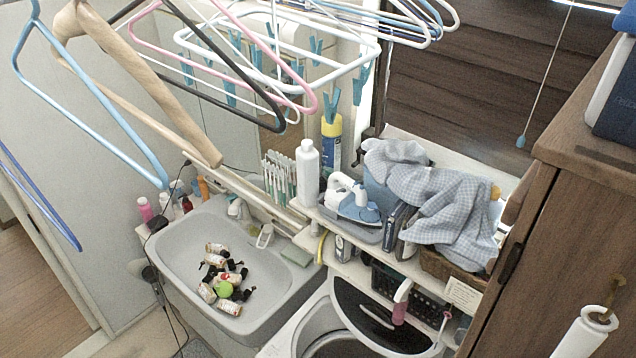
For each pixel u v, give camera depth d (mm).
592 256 298
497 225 1079
